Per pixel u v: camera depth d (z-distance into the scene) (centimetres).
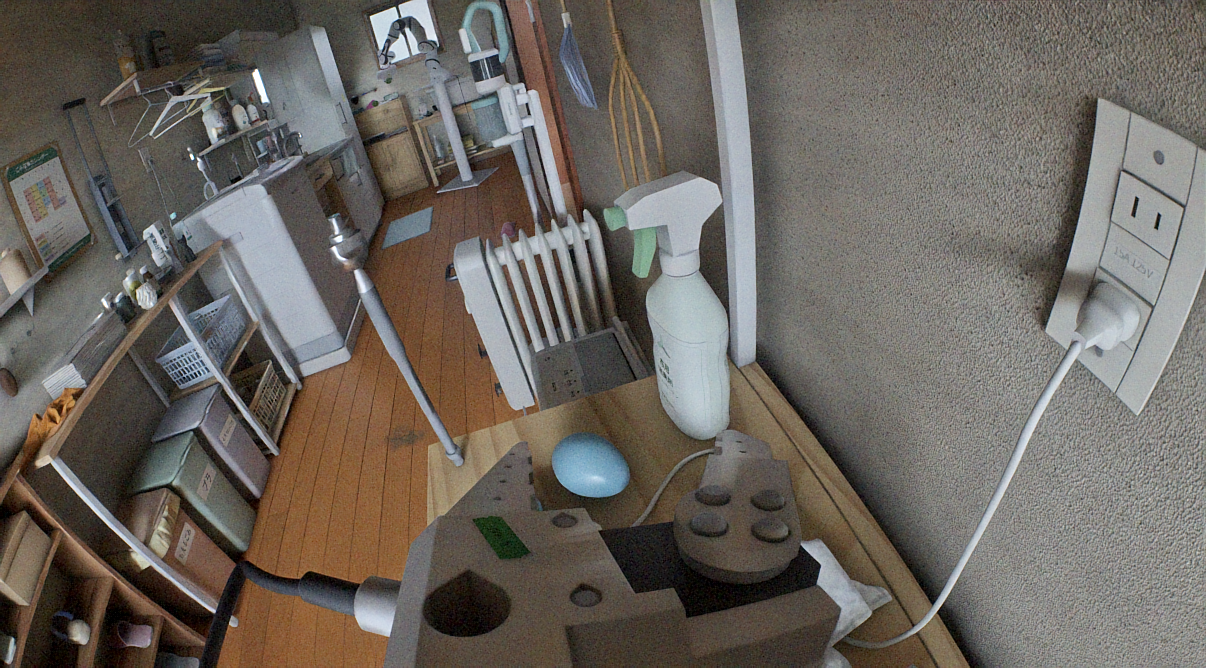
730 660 5.3
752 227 45.0
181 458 109.4
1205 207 6.0
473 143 426.1
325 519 136.5
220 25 206.1
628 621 5.5
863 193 30.0
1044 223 15.8
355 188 314.6
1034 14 11.3
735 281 48.7
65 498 77.4
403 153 411.6
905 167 24.8
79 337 89.0
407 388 184.1
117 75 116.4
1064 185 13.8
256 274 178.6
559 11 103.9
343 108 332.9
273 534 133.7
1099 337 11.2
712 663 5.3
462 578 6.3
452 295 238.6
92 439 96.7
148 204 145.4
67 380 74.6
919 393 29.8
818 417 47.1
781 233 44.1
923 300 27.1
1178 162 6.8
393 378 191.6
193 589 93.6
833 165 32.3
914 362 29.7
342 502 141.5
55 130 83.3
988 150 17.9
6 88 52.0
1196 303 7.7
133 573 88.2
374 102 378.3
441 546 6.9
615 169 105.2
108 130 115.5
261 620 106.8
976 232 20.8
